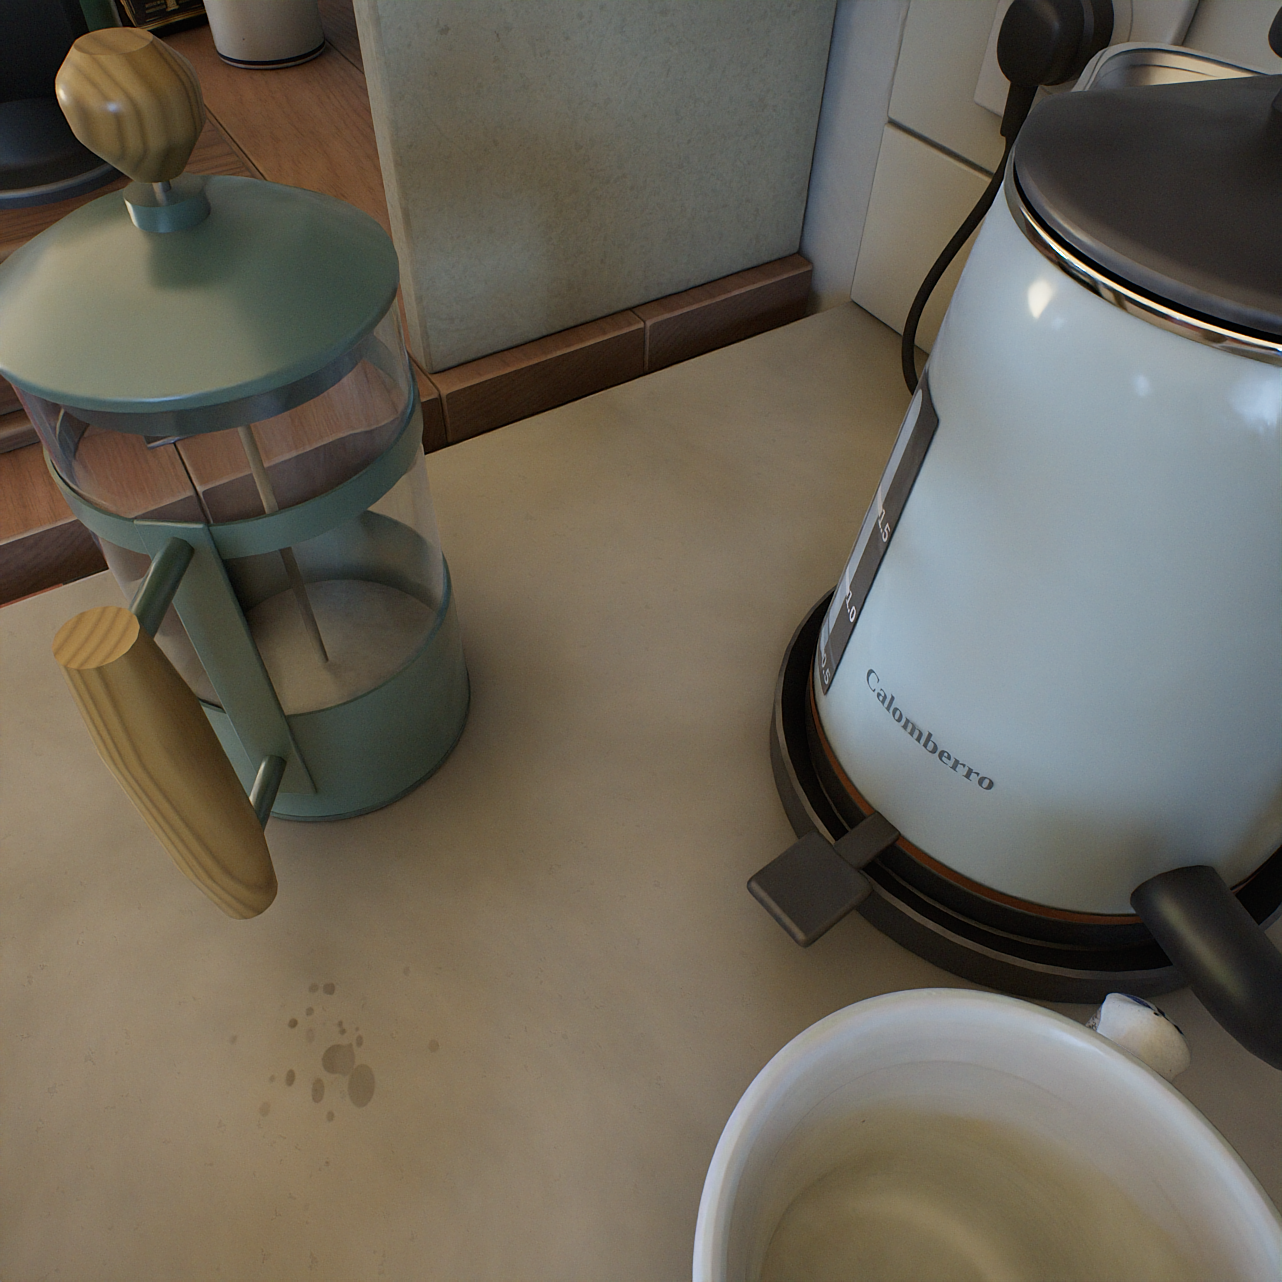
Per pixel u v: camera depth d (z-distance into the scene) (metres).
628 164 0.505
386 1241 0.266
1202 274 0.174
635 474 0.474
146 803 0.240
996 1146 0.226
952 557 0.243
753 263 0.596
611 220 0.522
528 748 0.371
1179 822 0.253
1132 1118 0.198
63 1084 0.292
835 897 0.289
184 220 0.230
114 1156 0.279
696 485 0.469
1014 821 0.269
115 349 0.217
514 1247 0.265
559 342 0.547
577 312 0.549
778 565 0.435
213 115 0.744
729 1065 0.297
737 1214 0.185
